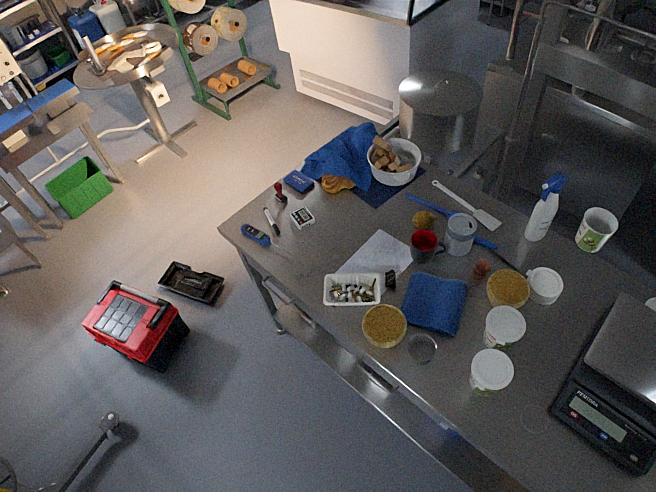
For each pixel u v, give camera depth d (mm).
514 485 1448
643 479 864
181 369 2115
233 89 3269
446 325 1141
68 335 2302
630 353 952
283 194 1537
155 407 2002
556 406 970
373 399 1715
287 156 3029
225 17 3079
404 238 1380
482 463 1513
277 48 4071
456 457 1539
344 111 3292
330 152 1595
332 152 1598
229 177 2960
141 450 1876
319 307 1258
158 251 2615
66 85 2463
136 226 2771
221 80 3396
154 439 1905
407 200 1479
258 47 4132
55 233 2826
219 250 2566
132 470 1821
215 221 2716
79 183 3041
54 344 2274
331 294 1277
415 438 1601
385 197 1493
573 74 1460
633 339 972
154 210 2844
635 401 924
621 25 1110
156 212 2830
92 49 2461
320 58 2933
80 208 2874
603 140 1853
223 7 3134
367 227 1424
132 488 1771
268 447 1842
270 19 4534
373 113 3039
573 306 1165
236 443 1865
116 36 2872
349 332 1199
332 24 2629
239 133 3263
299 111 3355
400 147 1561
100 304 2016
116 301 2019
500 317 1068
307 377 2027
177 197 2896
